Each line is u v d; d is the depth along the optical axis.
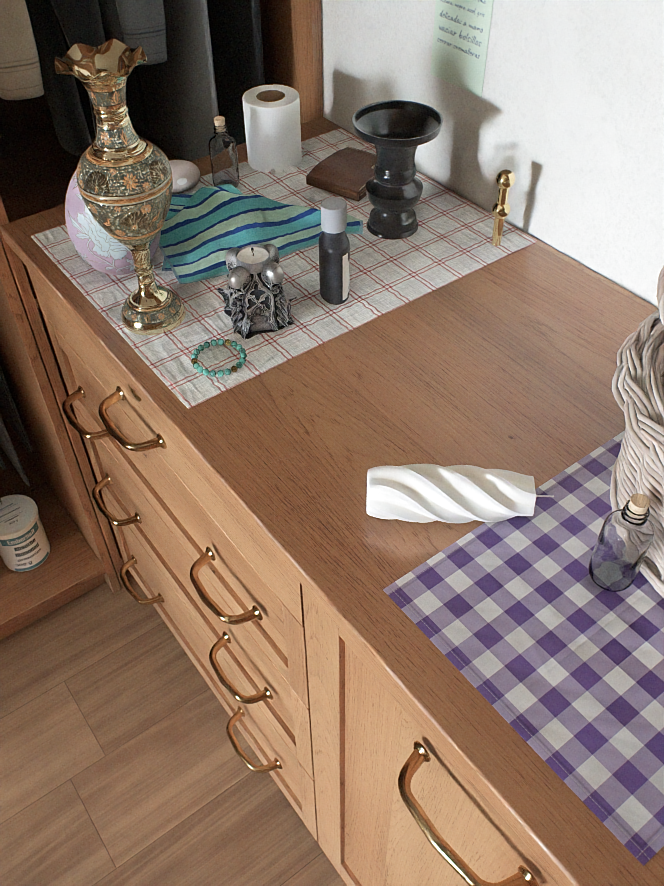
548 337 0.940
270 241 1.086
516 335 0.944
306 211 1.125
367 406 0.864
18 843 1.411
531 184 1.058
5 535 1.599
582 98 0.937
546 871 0.612
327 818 1.177
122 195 0.814
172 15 1.250
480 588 0.699
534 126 1.012
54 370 1.333
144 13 1.147
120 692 1.606
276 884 1.358
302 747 1.105
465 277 1.028
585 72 0.919
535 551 0.726
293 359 0.920
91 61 0.787
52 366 1.326
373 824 1.007
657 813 0.567
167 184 0.841
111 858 1.391
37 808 1.452
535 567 0.714
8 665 1.652
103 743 1.534
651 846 0.551
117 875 1.372
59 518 1.795
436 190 1.182
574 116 0.957
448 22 1.050
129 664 1.649
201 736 1.540
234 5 1.265
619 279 1.009
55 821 1.436
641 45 0.850
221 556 1.037
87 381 1.240
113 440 1.261
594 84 0.916
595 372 0.896
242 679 1.238
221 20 1.312
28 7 1.104
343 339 0.944
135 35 1.159
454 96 1.102
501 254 1.061
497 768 0.591
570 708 0.622
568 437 0.826
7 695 1.606
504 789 0.581
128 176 0.808
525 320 0.963
